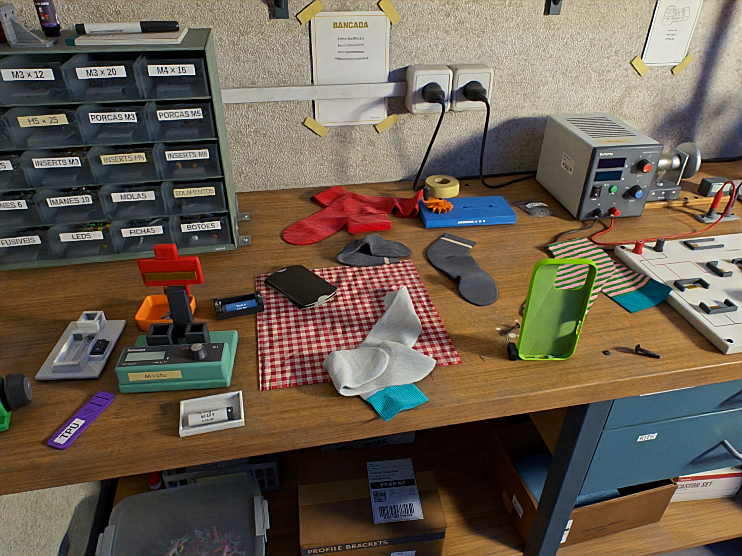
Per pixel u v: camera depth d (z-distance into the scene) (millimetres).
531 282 647
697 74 1207
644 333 763
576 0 1063
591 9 1079
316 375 681
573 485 859
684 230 1021
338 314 787
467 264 899
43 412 626
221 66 996
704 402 810
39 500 1041
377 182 1183
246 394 654
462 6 1025
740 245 944
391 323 763
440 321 777
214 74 834
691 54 1177
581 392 683
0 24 742
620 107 1213
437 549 1136
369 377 669
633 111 1225
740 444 901
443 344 735
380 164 1168
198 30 857
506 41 1079
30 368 685
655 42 1140
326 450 1351
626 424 799
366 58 1036
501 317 789
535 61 1114
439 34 1045
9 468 562
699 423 839
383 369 680
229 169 947
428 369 685
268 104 1051
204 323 683
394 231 1000
